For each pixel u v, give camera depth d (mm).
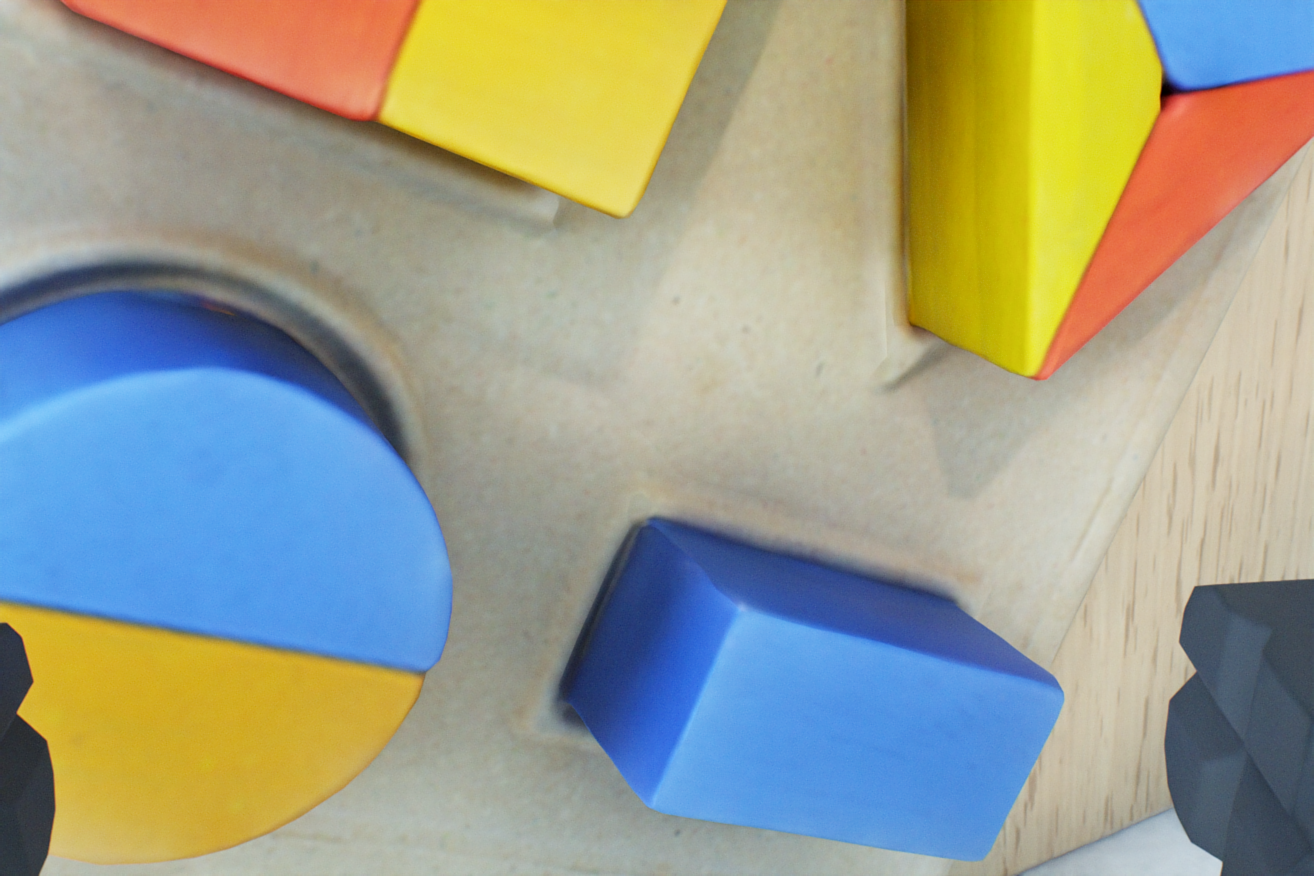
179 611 132
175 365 126
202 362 128
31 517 124
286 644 138
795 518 189
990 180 163
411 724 177
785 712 166
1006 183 160
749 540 186
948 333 178
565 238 163
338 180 151
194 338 133
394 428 161
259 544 133
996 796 185
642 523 179
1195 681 100
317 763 144
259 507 132
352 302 155
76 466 124
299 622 138
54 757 133
